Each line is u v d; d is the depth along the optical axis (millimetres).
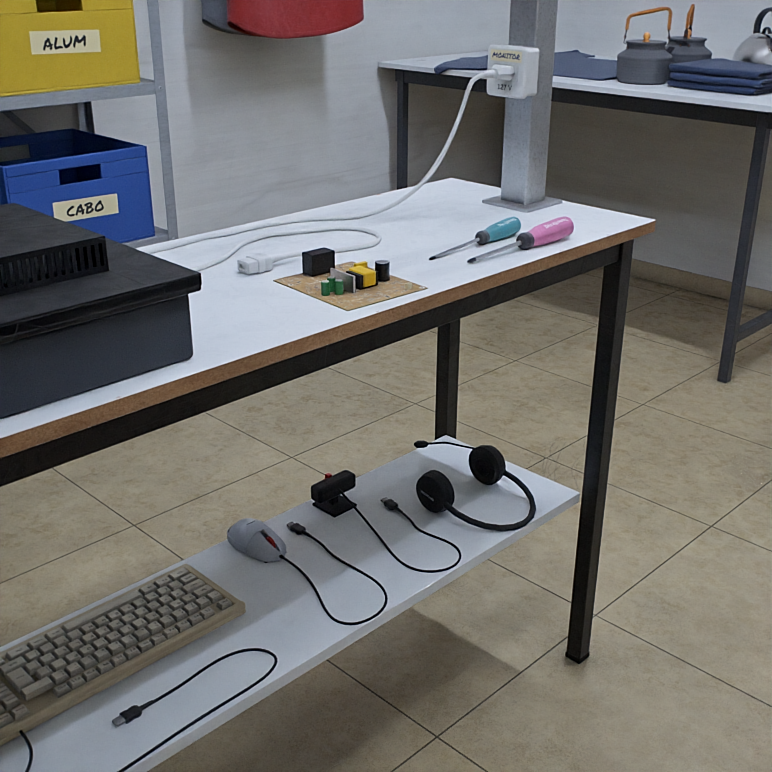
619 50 3598
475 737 1589
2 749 1103
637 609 1899
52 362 839
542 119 1466
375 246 1307
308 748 1565
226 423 2631
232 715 1173
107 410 859
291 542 1490
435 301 1136
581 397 2795
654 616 1879
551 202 1513
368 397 2787
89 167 2665
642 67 2846
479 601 1920
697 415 2691
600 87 2841
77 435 875
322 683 1704
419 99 3655
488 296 1248
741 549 2091
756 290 3484
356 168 3530
